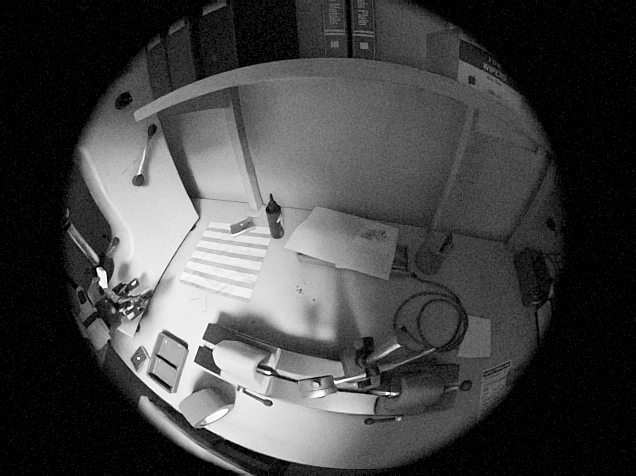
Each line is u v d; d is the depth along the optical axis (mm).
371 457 198
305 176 634
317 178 630
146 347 361
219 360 239
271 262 560
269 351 311
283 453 219
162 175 458
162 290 493
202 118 528
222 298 487
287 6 189
